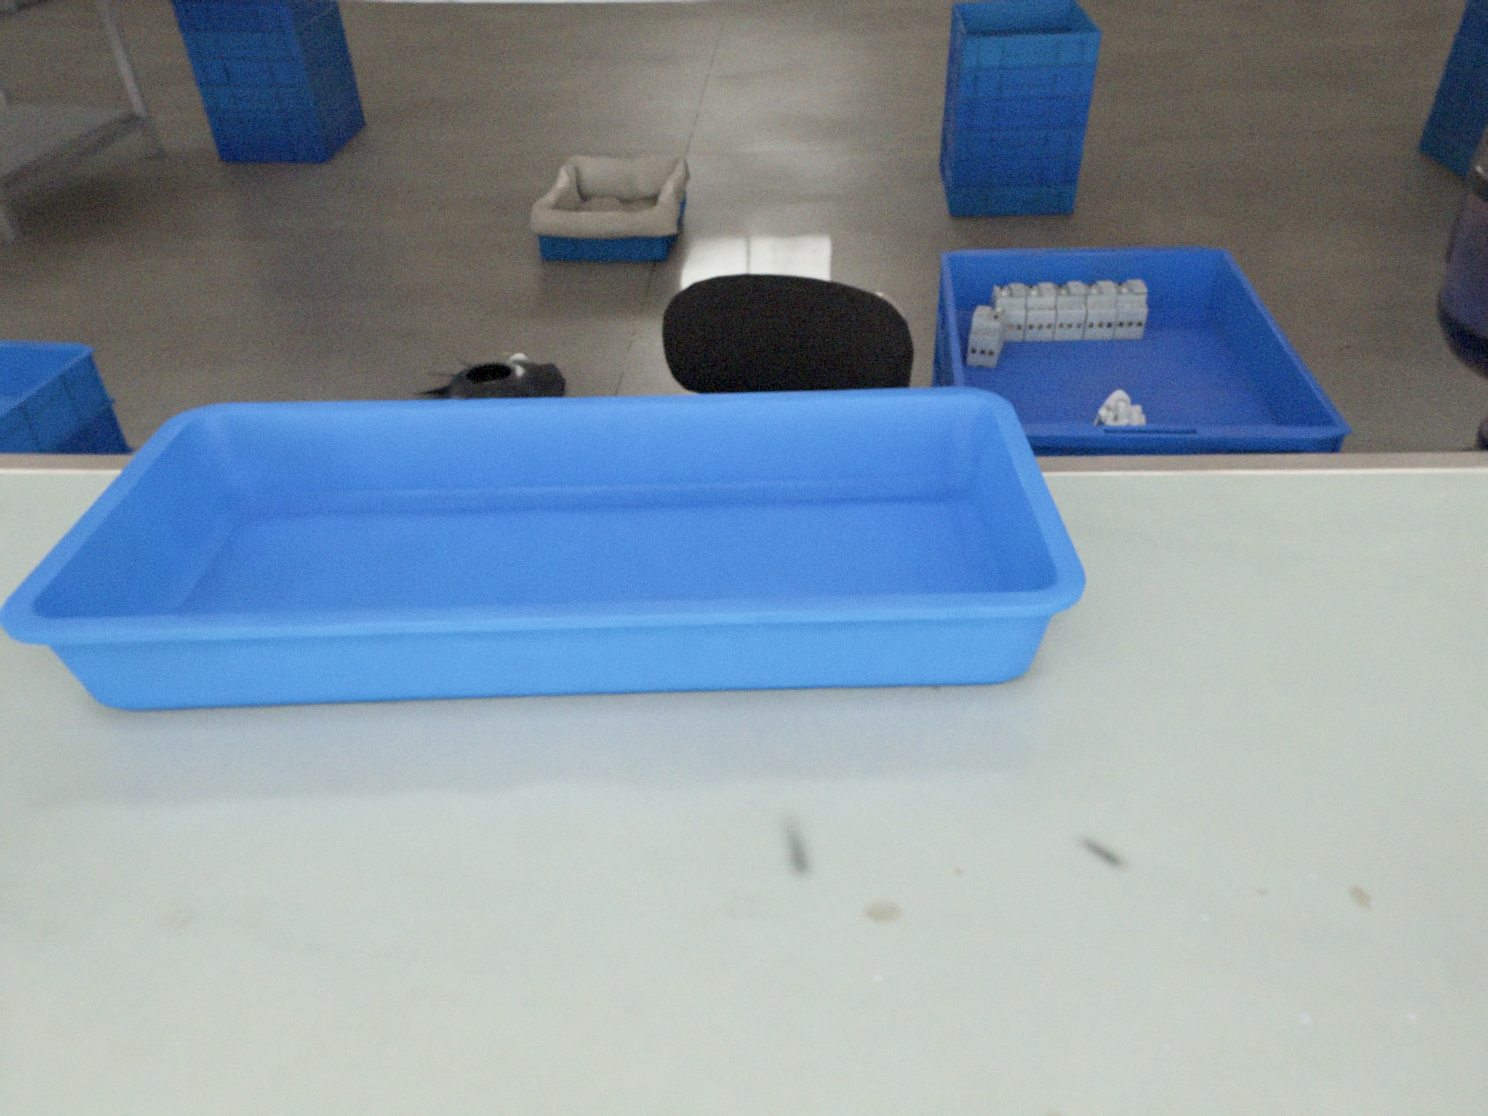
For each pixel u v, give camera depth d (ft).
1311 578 1.465
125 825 1.182
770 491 1.637
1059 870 1.097
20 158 13.796
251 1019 0.998
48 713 1.324
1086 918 1.053
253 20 14.827
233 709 1.318
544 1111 0.921
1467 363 4.138
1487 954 1.025
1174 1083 0.930
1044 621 1.239
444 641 1.237
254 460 1.623
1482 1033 0.966
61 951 1.065
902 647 1.252
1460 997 0.992
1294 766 1.203
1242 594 1.442
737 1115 0.913
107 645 1.233
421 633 1.228
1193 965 1.014
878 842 1.128
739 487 1.637
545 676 1.277
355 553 1.545
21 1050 0.989
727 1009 0.986
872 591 1.443
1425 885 1.082
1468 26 13.734
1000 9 13.989
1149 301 6.052
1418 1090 0.928
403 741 1.264
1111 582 1.468
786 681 1.288
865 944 1.034
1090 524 1.579
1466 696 1.285
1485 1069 0.942
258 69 15.155
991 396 1.576
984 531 1.522
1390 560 1.493
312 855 1.139
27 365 6.493
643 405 1.588
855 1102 0.919
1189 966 1.013
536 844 1.138
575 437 1.608
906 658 1.264
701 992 0.999
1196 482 1.660
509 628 1.198
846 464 1.627
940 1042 0.958
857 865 1.105
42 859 1.152
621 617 1.192
